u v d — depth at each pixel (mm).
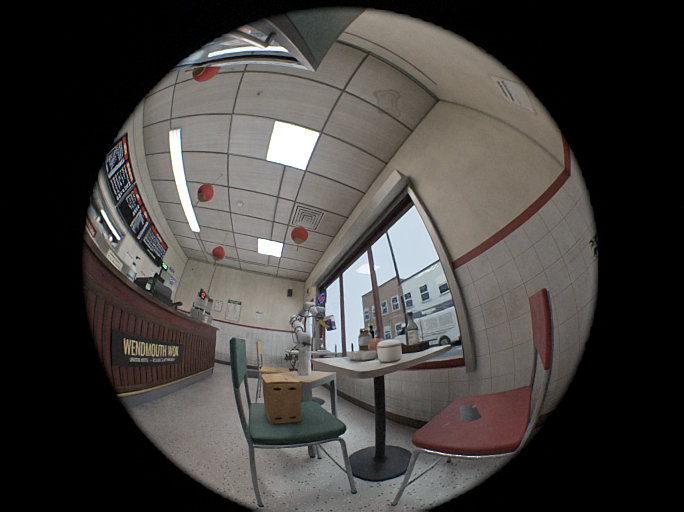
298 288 4998
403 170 1487
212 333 2000
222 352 2985
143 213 1124
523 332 344
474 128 598
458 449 99
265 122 1181
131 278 337
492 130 449
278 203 2357
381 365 454
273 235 3060
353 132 1431
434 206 1076
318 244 3425
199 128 888
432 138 1063
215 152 1313
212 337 1964
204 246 3109
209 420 483
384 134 1432
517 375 272
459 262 832
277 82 748
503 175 494
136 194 761
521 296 409
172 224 2191
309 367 940
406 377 973
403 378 995
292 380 487
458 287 778
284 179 1974
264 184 1994
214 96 596
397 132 1386
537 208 308
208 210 2186
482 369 492
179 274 3042
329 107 1133
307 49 133
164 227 2006
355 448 541
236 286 4046
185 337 1082
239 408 263
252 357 3343
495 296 563
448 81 387
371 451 472
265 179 1921
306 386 705
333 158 1753
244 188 1983
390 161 1748
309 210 2540
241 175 1771
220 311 3467
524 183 359
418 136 1252
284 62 239
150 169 873
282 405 398
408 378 952
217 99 657
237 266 4113
